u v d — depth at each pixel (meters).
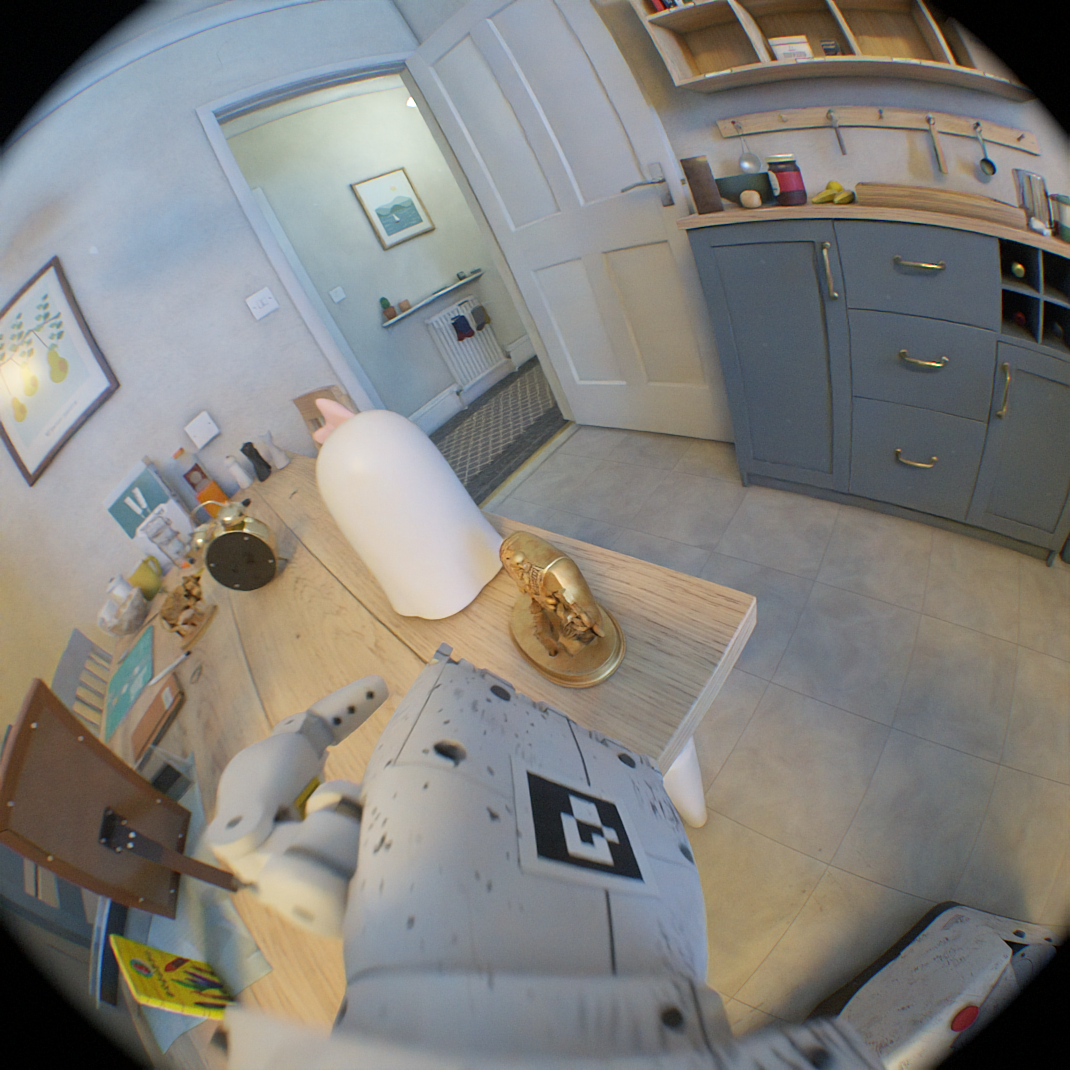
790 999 0.354
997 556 0.752
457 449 2.526
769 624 1.010
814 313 0.817
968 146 0.318
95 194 0.465
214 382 1.028
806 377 0.957
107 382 0.758
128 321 0.756
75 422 0.701
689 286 1.226
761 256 0.804
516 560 0.256
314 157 1.740
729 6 0.367
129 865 0.164
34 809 0.088
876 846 0.514
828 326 0.807
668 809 0.088
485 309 2.762
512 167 1.235
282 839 0.054
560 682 0.275
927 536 0.931
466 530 0.350
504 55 0.813
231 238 0.900
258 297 1.035
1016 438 0.562
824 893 0.502
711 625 0.264
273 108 1.340
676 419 1.705
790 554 1.130
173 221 0.732
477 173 1.332
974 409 0.626
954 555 0.843
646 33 0.630
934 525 0.933
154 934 0.165
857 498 1.107
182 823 0.264
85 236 0.516
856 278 0.670
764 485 1.356
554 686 0.278
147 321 0.804
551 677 0.280
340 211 2.020
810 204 0.648
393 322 2.532
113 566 0.891
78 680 0.602
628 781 0.093
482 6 0.631
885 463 0.926
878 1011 0.167
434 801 0.056
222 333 0.998
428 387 2.845
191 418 1.004
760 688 0.902
